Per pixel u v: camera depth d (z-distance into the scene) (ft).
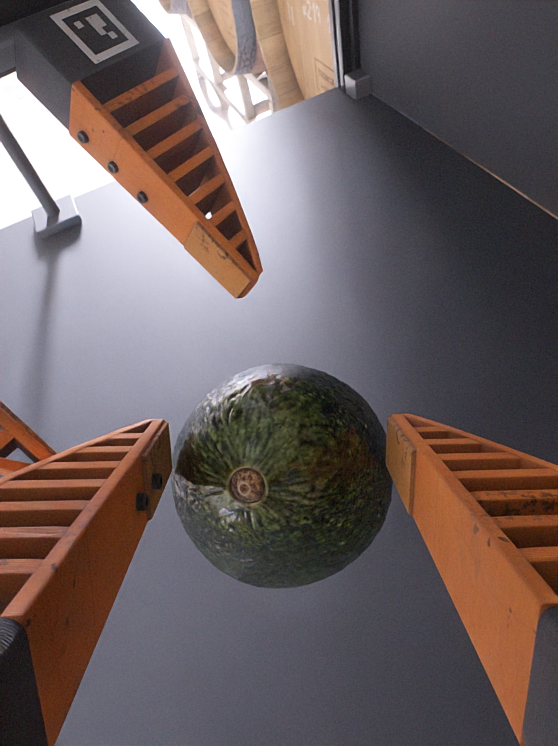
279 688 1.049
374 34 2.167
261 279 1.781
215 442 0.350
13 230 2.265
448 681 1.003
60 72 0.466
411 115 2.188
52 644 0.207
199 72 8.289
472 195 1.838
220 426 0.353
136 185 0.513
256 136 2.355
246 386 0.373
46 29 0.469
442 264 1.665
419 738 0.959
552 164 1.611
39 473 0.325
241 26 4.526
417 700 0.994
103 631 1.180
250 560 0.400
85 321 1.821
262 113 6.601
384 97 2.316
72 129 0.513
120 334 1.749
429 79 1.972
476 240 1.701
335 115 2.337
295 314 1.654
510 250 1.646
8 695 0.173
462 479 0.297
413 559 1.148
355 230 1.842
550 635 0.179
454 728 0.958
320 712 1.011
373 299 1.630
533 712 0.192
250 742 1.003
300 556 0.393
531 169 1.702
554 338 1.421
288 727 1.007
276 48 4.176
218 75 7.269
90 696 1.104
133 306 1.821
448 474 0.300
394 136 2.149
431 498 0.316
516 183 1.796
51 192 7.007
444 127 2.021
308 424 0.346
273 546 0.372
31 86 0.505
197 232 0.499
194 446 0.370
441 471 0.305
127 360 1.671
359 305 1.626
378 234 1.807
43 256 2.105
